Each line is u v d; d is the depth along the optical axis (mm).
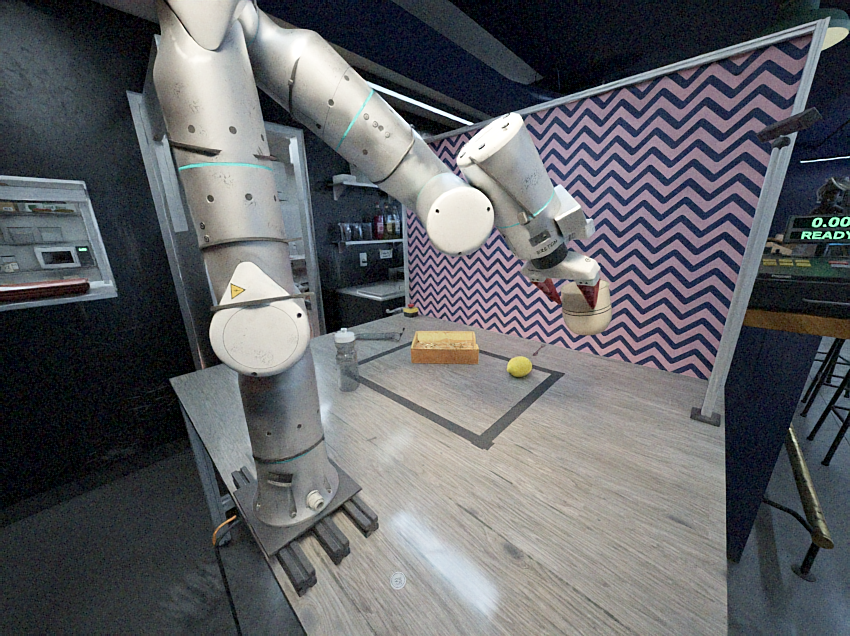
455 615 432
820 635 1040
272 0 1539
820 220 1141
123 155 1582
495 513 584
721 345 790
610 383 1055
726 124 902
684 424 829
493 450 751
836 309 967
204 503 1616
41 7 1327
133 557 1352
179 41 304
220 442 805
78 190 1552
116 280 1646
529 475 672
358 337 1559
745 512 1213
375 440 798
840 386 1818
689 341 1070
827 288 970
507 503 605
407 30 2144
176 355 1897
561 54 3519
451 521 571
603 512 581
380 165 466
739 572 1234
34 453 1543
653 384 1041
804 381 1031
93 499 1659
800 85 788
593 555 505
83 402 1637
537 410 910
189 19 297
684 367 1095
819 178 7702
